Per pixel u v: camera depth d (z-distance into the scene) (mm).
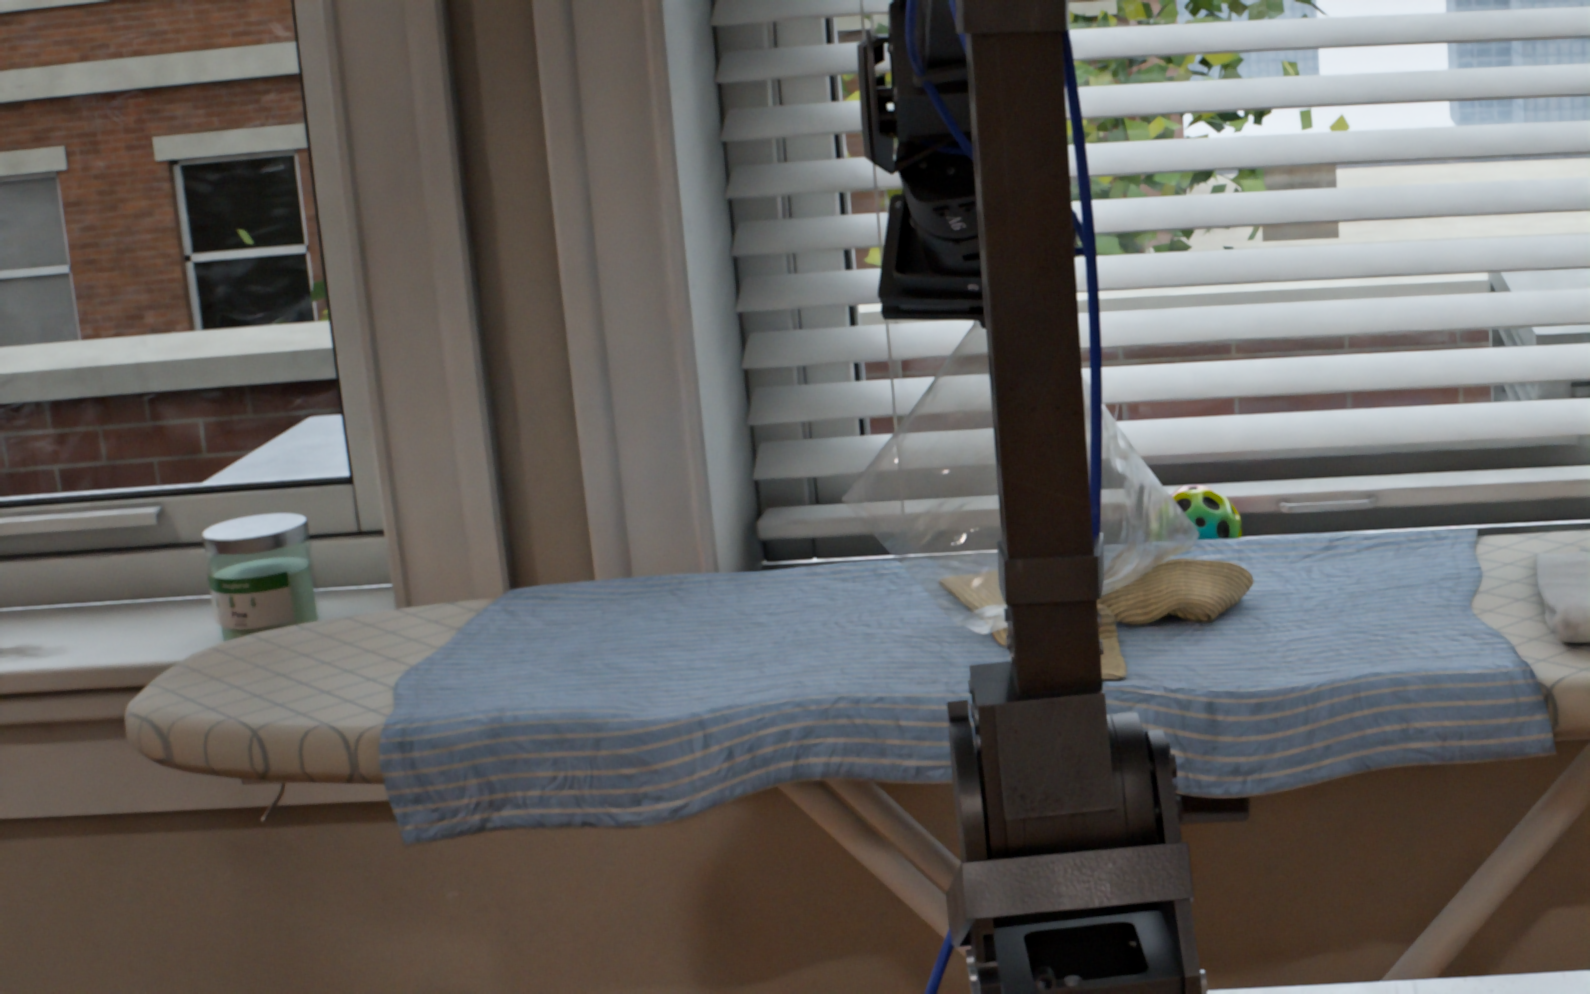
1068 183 959
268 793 2008
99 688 1956
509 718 1555
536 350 1931
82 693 1963
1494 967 2107
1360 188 2054
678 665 1663
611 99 1867
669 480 1952
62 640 2024
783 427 2116
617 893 2059
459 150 1877
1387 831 2070
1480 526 2249
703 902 2064
